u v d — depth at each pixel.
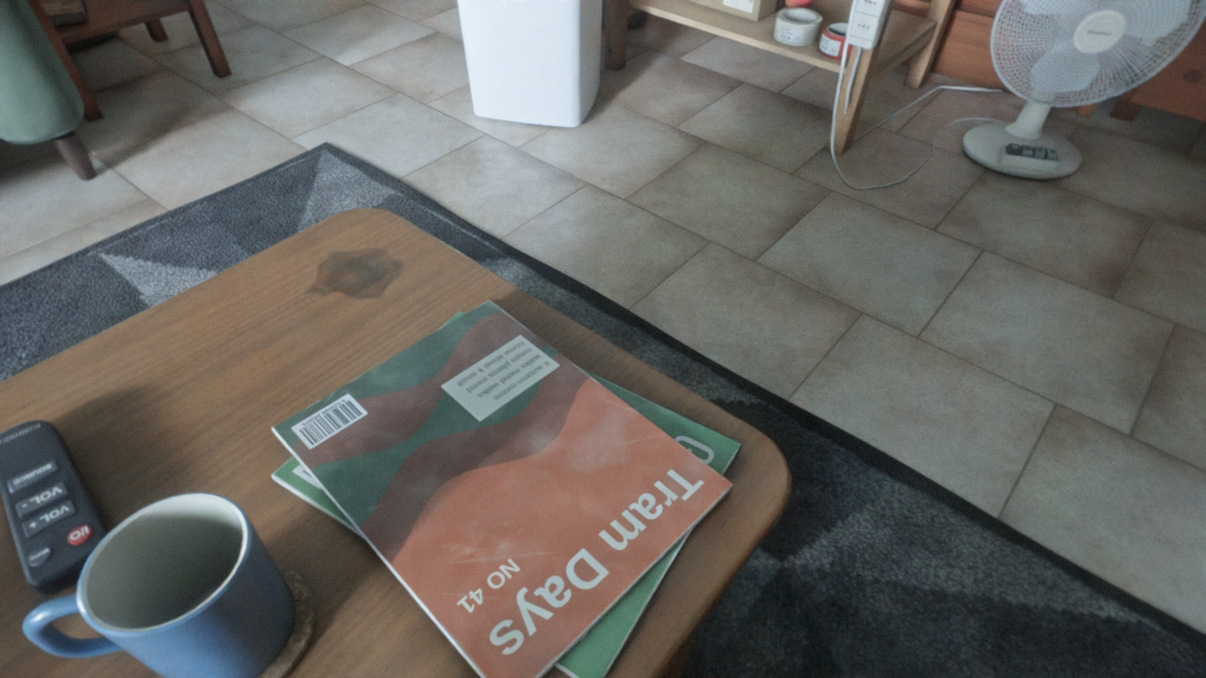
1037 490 1.017
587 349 0.611
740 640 0.855
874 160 1.645
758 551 0.938
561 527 0.476
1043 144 1.610
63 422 0.550
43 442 0.513
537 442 0.525
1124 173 1.609
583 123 1.757
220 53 1.864
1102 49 1.382
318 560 0.470
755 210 1.500
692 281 1.334
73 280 1.307
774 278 1.342
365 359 0.599
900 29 1.734
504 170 1.601
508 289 0.665
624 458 0.516
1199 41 1.540
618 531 0.474
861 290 1.321
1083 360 1.199
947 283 1.338
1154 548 0.957
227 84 1.872
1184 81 1.590
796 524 0.967
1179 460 1.059
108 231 1.420
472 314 0.623
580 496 0.493
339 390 0.559
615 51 1.918
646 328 1.234
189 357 0.599
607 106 1.821
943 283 1.337
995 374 1.176
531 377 0.571
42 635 0.368
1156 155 1.664
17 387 0.574
